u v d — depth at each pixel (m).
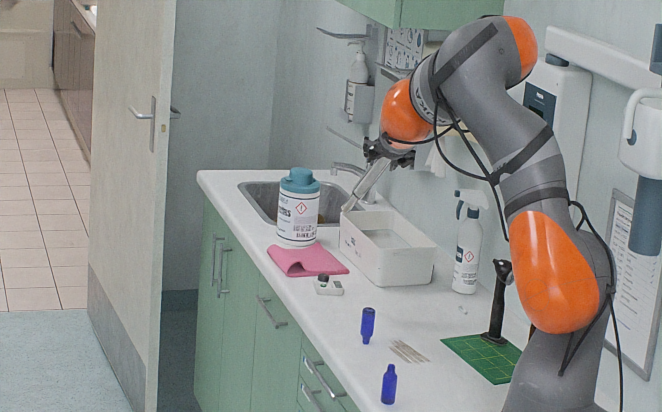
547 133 2.083
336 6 4.158
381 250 2.970
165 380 4.391
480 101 2.072
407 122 2.436
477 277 3.133
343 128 4.106
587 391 2.097
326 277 2.944
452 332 2.778
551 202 2.037
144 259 3.881
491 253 3.054
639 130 1.993
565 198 2.059
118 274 4.255
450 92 2.102
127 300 4.135
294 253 3.123
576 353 2.103
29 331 4.648
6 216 5.910
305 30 4.494
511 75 2.113
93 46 6.466
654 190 2.034
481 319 2.876
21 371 4.309
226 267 3.582
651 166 1.982
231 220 3.408
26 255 5.431
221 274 3.524
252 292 3.305
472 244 2.984
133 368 4.083
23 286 5.076
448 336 2.753
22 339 4.570
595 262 2.025
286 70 4.731
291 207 3.201
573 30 2.566
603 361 2.546
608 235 2.505
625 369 2.463
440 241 3.355
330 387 2.688
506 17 2.132
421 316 2.852
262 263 3.105
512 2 2.921
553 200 2.039
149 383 3.913
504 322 2.873
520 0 2.881
